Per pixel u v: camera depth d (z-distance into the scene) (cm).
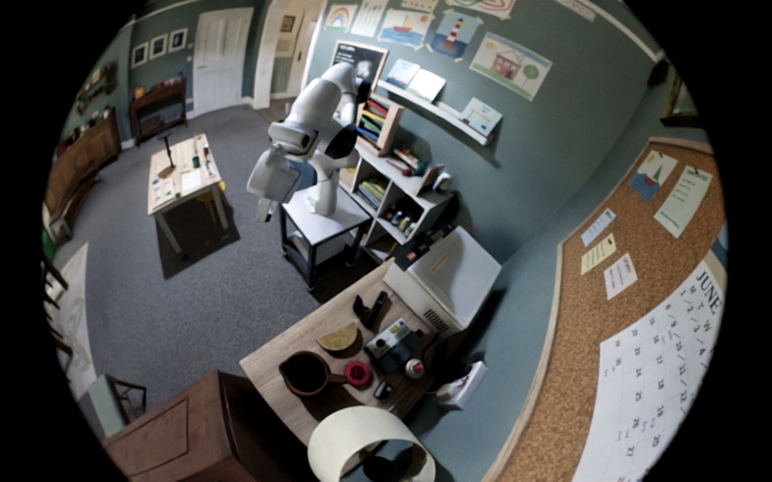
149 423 16.3
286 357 54.5
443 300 65.2
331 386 53.8
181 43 99.6
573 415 14.0
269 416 52.5
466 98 101.6
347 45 127.1
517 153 98.6
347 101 50.0
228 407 30.2
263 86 270.2
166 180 92.4
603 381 13.5
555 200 94.0
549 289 51.5
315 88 31.7
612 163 50.1
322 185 98.5
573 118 65.4
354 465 39.8
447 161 132.4
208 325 103.0
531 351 37.6
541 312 46.6
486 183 121.0
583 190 73.3
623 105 37.7
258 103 291.5
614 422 7.1
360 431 23.1
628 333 14.1
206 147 116.6
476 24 67.2
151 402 49.7
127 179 120.1
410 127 137.7
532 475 10.5
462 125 103.9
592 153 66.3
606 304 23.0
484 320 82.7
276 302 131.7
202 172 109.6
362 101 67.6
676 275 7.9
